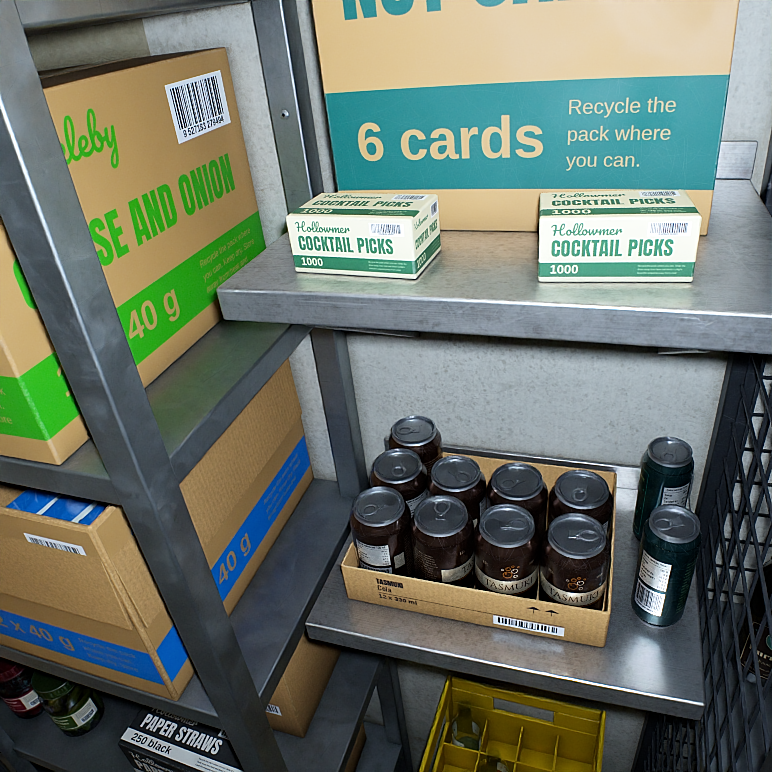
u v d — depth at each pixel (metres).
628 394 0.758
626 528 0.765
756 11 0.520
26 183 0.358
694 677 0.594
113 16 0.417
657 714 1.017
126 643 0.650
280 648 0.741
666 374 0.728
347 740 0.998
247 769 0.726
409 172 0.521
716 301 0.385
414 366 0.833
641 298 0.398
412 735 1.361
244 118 0.720
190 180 0.641
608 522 0.663
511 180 0.499
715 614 0.843
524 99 0.464
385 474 0.719
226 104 0.686
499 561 0.618
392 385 0.861
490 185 0.507
